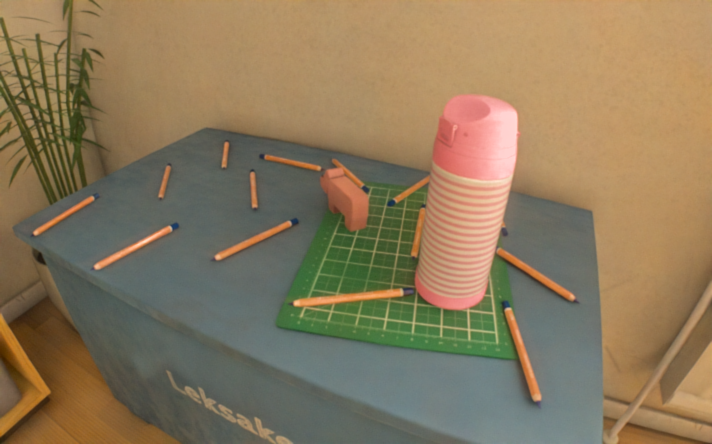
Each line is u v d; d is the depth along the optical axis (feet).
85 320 1.840
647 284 2.004
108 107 3.163
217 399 1.543
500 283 1.389
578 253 1.563
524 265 1.444
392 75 2.083
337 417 1.216
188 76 2.641
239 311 1.247
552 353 1.131
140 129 3.109
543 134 1.903
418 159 2.254
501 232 1.677
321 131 2.424
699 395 1.825
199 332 1.172
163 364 1.618
